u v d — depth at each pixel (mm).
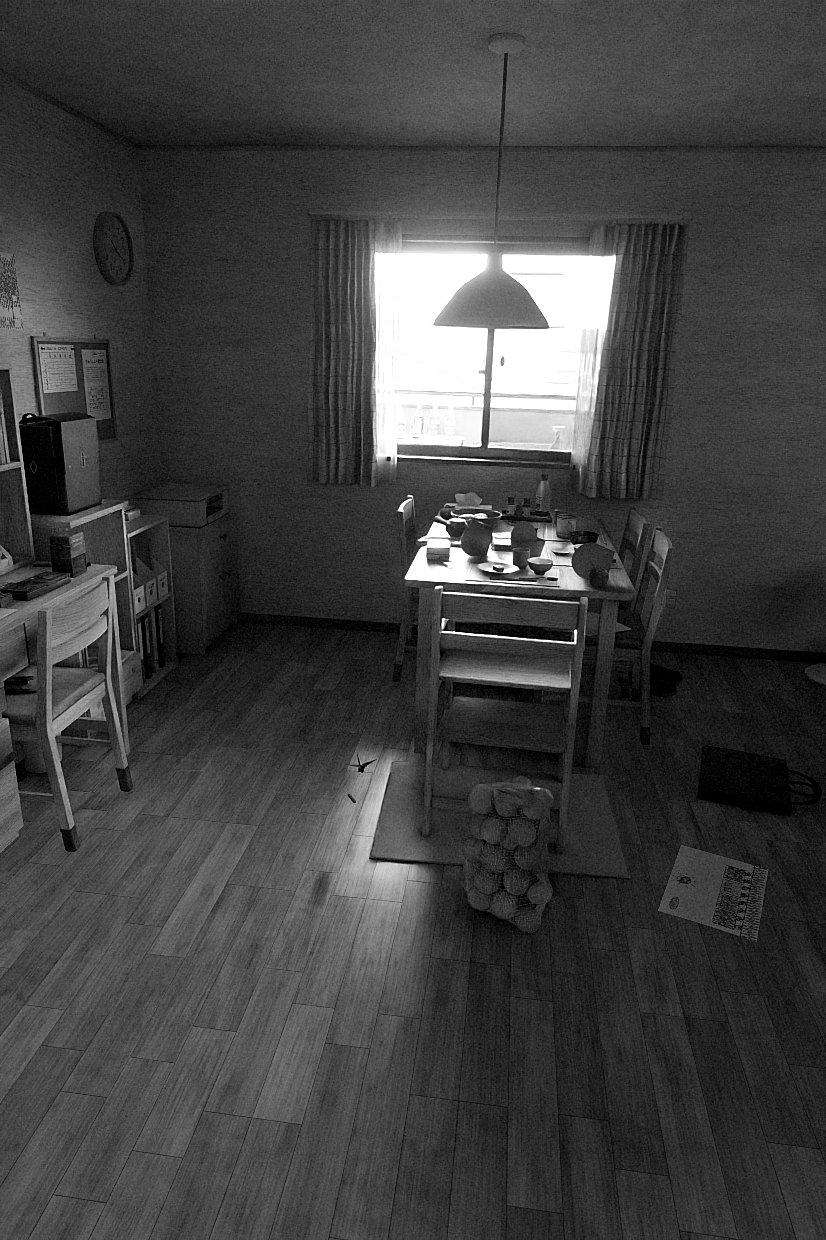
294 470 4356
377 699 3694
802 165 3631
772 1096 1756
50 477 2971
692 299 3855
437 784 2972
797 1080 1797
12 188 3019
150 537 3815
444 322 2639
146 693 3681
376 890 2386
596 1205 1519
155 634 3835
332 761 3126
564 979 2068
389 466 4263
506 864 2155
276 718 3473
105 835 2612
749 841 2688
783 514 4108
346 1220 1479
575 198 3786
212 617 4195
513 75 2802
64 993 1974
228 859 2509
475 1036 1887
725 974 2102
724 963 2140
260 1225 1466
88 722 3097
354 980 2043
